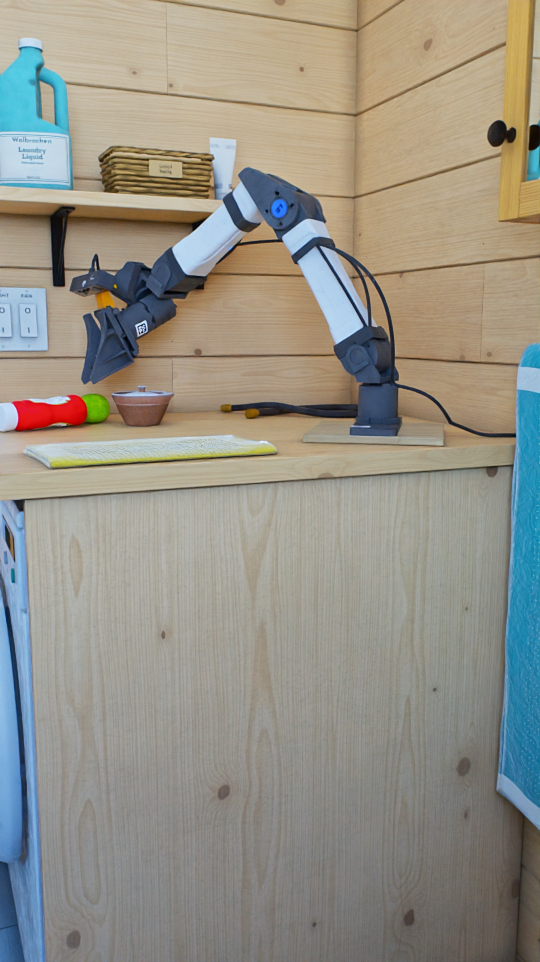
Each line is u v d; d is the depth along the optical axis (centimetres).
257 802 121.1
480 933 141.8
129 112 161.3
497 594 131.8
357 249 181.8
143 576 109.1
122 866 114.5
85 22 155.8
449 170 150.5
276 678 119.0
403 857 132.9
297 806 123.8
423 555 125.3
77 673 107.8
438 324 155.6
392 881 132.8
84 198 144.2
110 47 158.1
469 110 143.3
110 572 107.3
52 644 105.9
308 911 127.5
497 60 135.8
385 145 168.7
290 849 124.5
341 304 132.7
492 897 141.6
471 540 128.3
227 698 116.6
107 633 108.5
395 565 123.7
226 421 156.3
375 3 168.9
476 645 131.8
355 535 120.3
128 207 147.4
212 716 116.1
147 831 115.1
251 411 160.4
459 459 123.6
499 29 134.9
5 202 142.0
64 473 102.0
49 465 103.1
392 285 169.6
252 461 111.1
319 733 123.2
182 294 153.8
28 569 103.3
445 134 150.0
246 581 114.9
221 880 120.8
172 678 112.9
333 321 133.6
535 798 123.0
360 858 129.7
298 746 122.2
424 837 133.9
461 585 128.9
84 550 105.6
